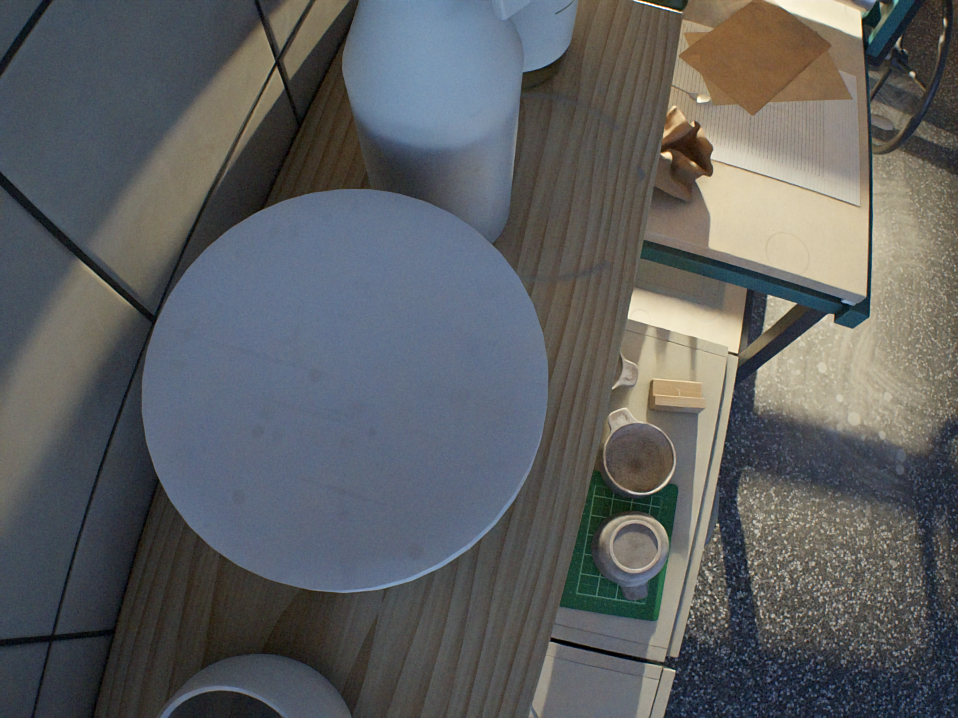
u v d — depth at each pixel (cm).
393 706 30.2
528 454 22.6
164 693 29.9
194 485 22.1
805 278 99.8
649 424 87.8
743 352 156.5
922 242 203.6
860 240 102.0
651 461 90.3
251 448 22.7
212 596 31.6
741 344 165.0
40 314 21.5
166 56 24.5
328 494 22.3
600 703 81.4
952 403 186.8
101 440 27.3
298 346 23.8
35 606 23.8
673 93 109.4
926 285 198.8
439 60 22.9
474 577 32.2
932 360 191.0
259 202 37.7
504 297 24.3
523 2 20.0
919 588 169.8
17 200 18.9
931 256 202.1
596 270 37.0
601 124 39.9
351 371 23.5
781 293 107.5
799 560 173.0
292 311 24.2
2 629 21.6
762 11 116.6
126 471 30.0
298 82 37.9
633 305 165.7
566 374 35.3
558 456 34.0
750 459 181.5
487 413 23.2
